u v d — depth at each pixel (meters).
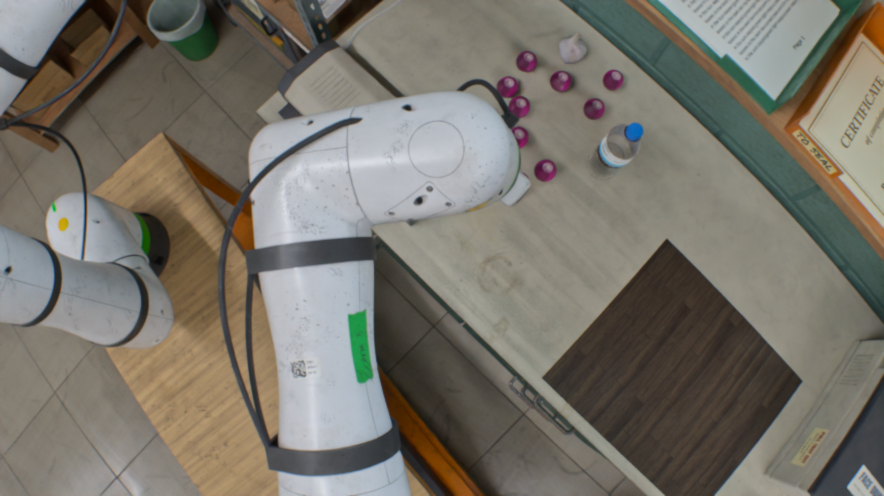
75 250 0.768
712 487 0.907
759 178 1.026
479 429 1.678
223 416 0.967
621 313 0.968
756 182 1.017
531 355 0.957
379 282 1.763
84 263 0.627
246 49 1.919
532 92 1.048
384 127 0.412
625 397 0.941
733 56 0.548
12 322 0.491
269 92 1.885
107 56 1.782
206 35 1.811
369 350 0.460
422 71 1.055
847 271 0.979
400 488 0.447
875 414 0.756
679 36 0.560
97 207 0.814
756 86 0.525
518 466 1.656
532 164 1.021
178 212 1.038
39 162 1.844
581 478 1.648
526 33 1.072
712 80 0.928
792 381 0.942
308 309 0.426
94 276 0.628
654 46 0.989
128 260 0.800
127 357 0.985
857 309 0.968
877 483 0.733
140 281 0.740
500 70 1.056
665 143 1.030
